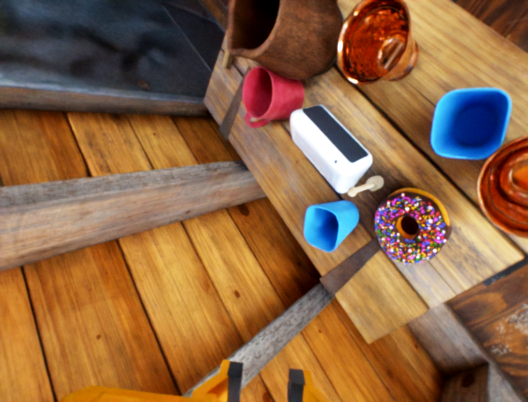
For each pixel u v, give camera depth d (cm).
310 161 53.4
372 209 46.1
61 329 45.1
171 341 52.4
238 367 16.9
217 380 15.5
